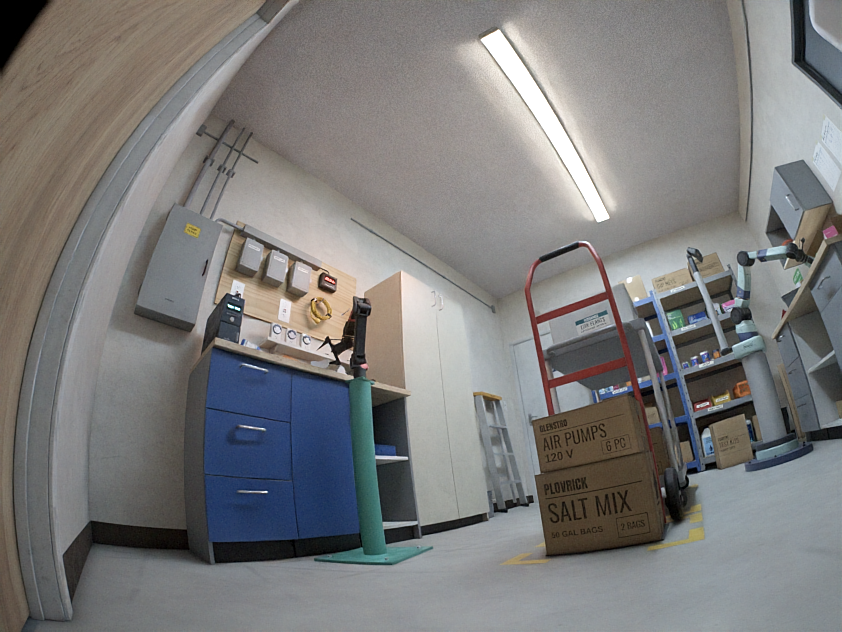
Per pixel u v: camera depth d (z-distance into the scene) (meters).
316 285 2.289
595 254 1.454
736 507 0.984
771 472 1.419
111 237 0.459
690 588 0.478
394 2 1.300
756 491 1.117
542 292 4.701
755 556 0.502
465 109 2.216
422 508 2.041
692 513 1.148
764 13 0.994
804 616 0.237
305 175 2.384
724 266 3.578
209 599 0.506
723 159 2.805
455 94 2.074
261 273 1.879
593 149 2.726
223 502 0.997
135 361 1.064
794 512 0.653
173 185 1.318
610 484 0.998
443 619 0.557
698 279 2.274
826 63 0.871
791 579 0.344
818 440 1.861
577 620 0.476
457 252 3.906
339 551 1.446
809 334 1.861
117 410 0.927
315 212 2.430
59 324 0.268
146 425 1.056
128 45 0.132
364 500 1.370
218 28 0.462
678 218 3.730
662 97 2.173
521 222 3.585
